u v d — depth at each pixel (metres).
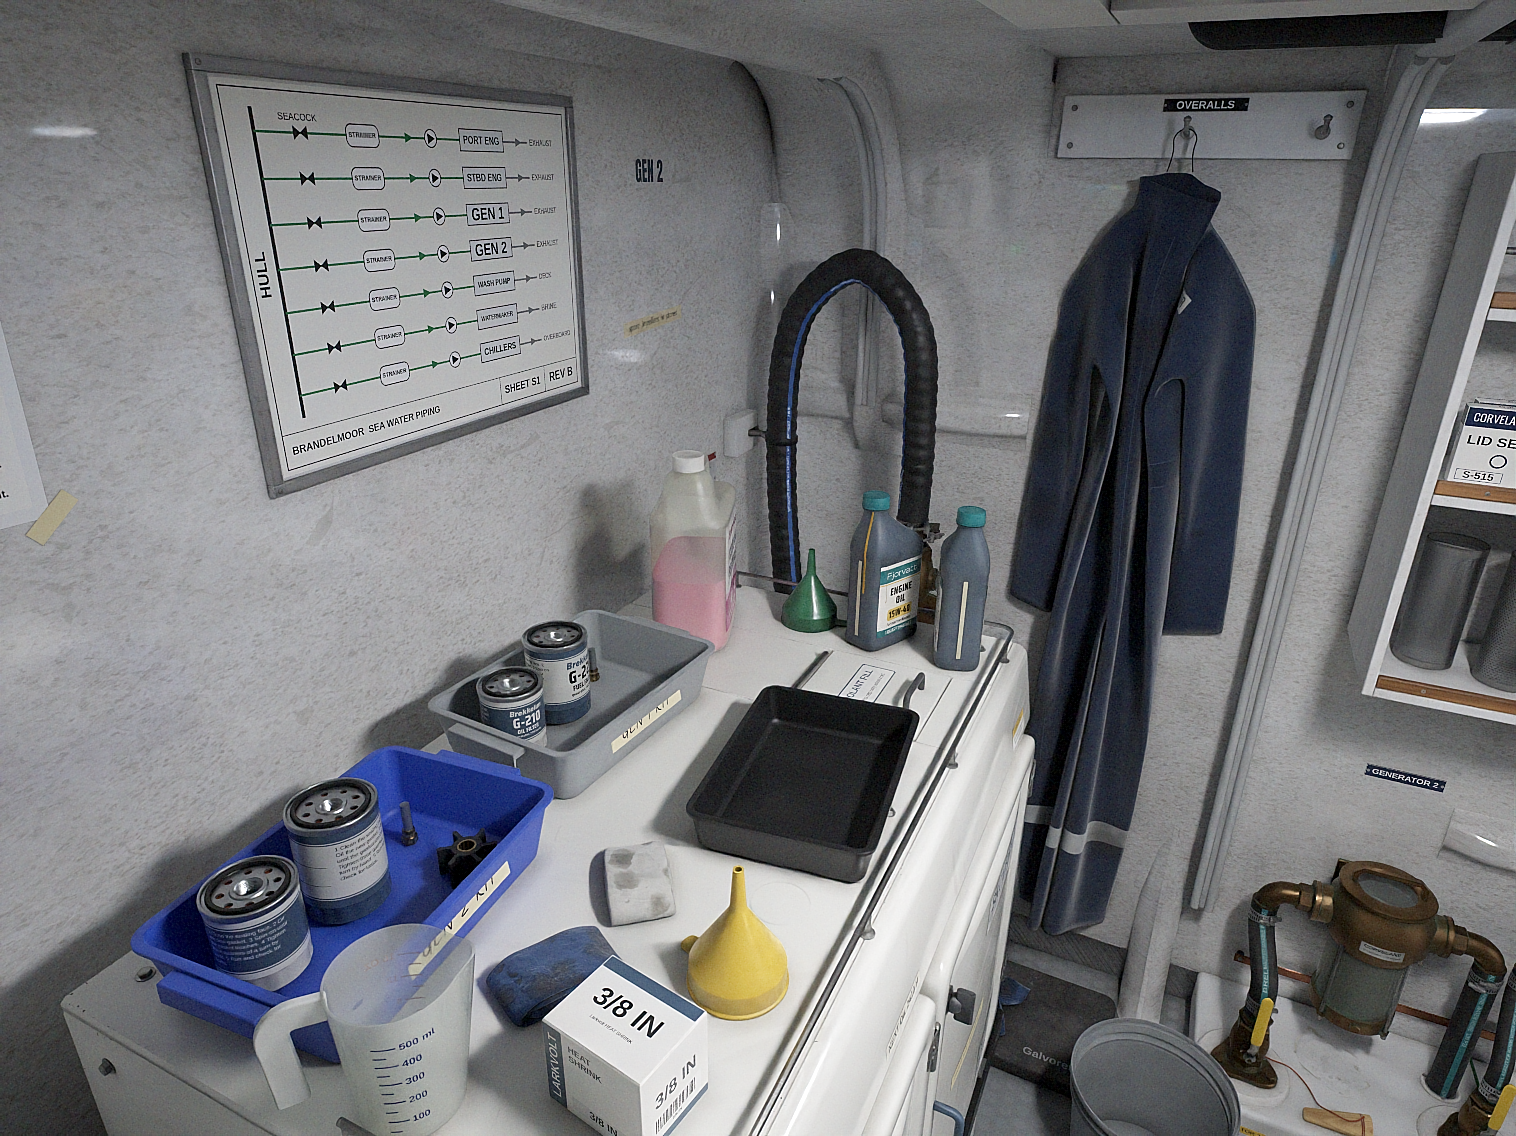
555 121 1.307
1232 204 1.616
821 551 2.201
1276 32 1.083
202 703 0.982
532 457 1.402
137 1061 0.766
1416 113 1.333
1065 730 2.074
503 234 1.254
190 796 0.989
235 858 0.852
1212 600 1.835
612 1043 0.671
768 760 1.125
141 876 0.955
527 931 0.875
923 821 1.032
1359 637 1.638
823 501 2.154
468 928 0.862
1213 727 1.941
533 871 0.949
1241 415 1.697
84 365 0.822
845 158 1.841
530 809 0.966
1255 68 1.538
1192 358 1.632
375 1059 0.641
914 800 1.064
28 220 0.765
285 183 0.956
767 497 2.190
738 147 1.798
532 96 1.251
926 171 1.793
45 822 0.860
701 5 1.080
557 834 1.002
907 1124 0.957
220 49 0.880
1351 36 1.059
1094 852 2.132
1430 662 1.612
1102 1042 1.838
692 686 1.226
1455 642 1.568
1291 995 2.070
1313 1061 1.922
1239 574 1.817
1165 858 2.084
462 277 1.201
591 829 1.011
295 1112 0.706
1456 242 1.491
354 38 1.006
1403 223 1.523
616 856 0.942
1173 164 1.633
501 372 1.298
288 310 0.985
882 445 2.029
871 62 1.580
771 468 1.956
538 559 1.459
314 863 0.837
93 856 0.906
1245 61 1.540
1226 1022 2.008
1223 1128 1.700
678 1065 0.679
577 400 1.478
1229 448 1.720
